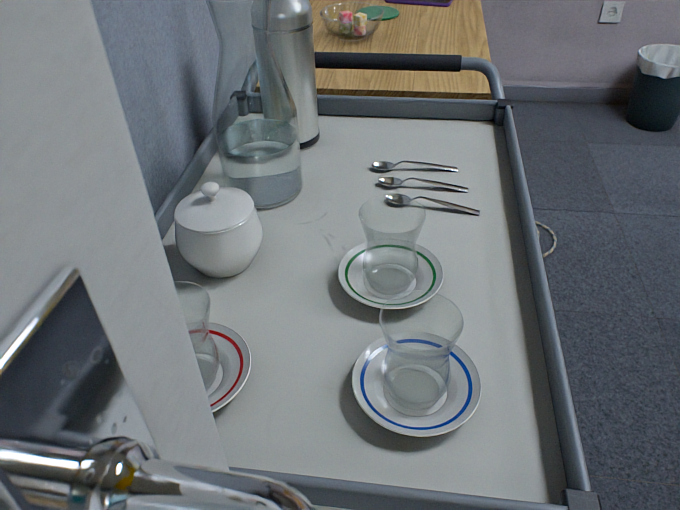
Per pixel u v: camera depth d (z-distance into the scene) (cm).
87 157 13.3
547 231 187.3
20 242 11.3
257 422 45.2
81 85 12.8
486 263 59.2
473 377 46.1
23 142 11.2
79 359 12.8
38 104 11.5
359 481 41.1
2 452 10.7
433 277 55.7
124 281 15.4
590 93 257.7
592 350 147.9
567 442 40.7
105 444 14.2
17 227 11.2
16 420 11.0
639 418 131.9
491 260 59.6
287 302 55.6
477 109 82.9
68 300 12.2
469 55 106.8
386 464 42.1
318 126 79.7
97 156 13.7
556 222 190.9
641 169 215.0
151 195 67.8
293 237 63.6
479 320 53.0
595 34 242.5
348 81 99.0
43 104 11.6
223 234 54.1
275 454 43.0
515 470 41.4
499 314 53.5
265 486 14.0
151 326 17.2
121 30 58.6
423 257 58.1
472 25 119.8
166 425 18.9
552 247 179.5
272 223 65.8
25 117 11.2
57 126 12.1
